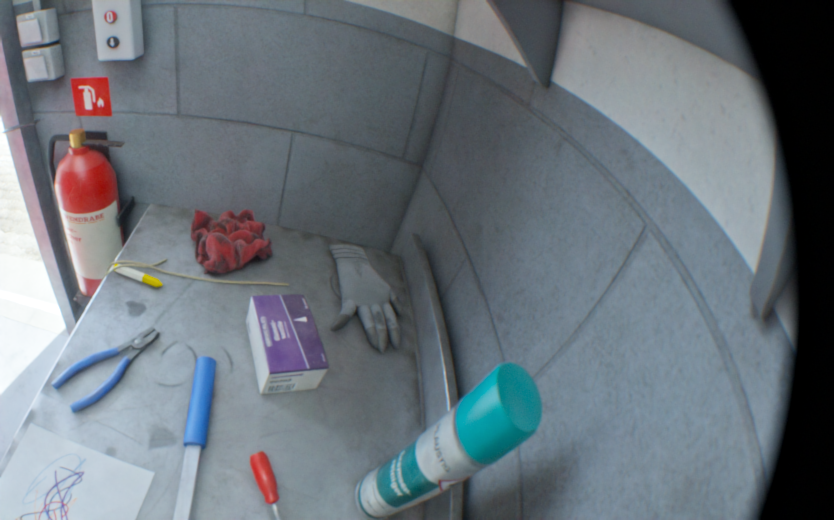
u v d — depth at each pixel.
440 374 0.370
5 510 0.345
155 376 0.466
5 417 1.326
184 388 0.452
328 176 0.700
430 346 0.418
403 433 0.372
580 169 0.140
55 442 0.406
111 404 0.441
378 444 0.369
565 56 0.114
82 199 0.788
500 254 0.304
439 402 0.353
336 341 0.483
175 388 0.453
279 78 0.592
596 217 0.125
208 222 0.638
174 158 0.810
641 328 0.066
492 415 0.151
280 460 0.376
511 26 0.149
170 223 0.688
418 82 0.470
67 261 1.204
